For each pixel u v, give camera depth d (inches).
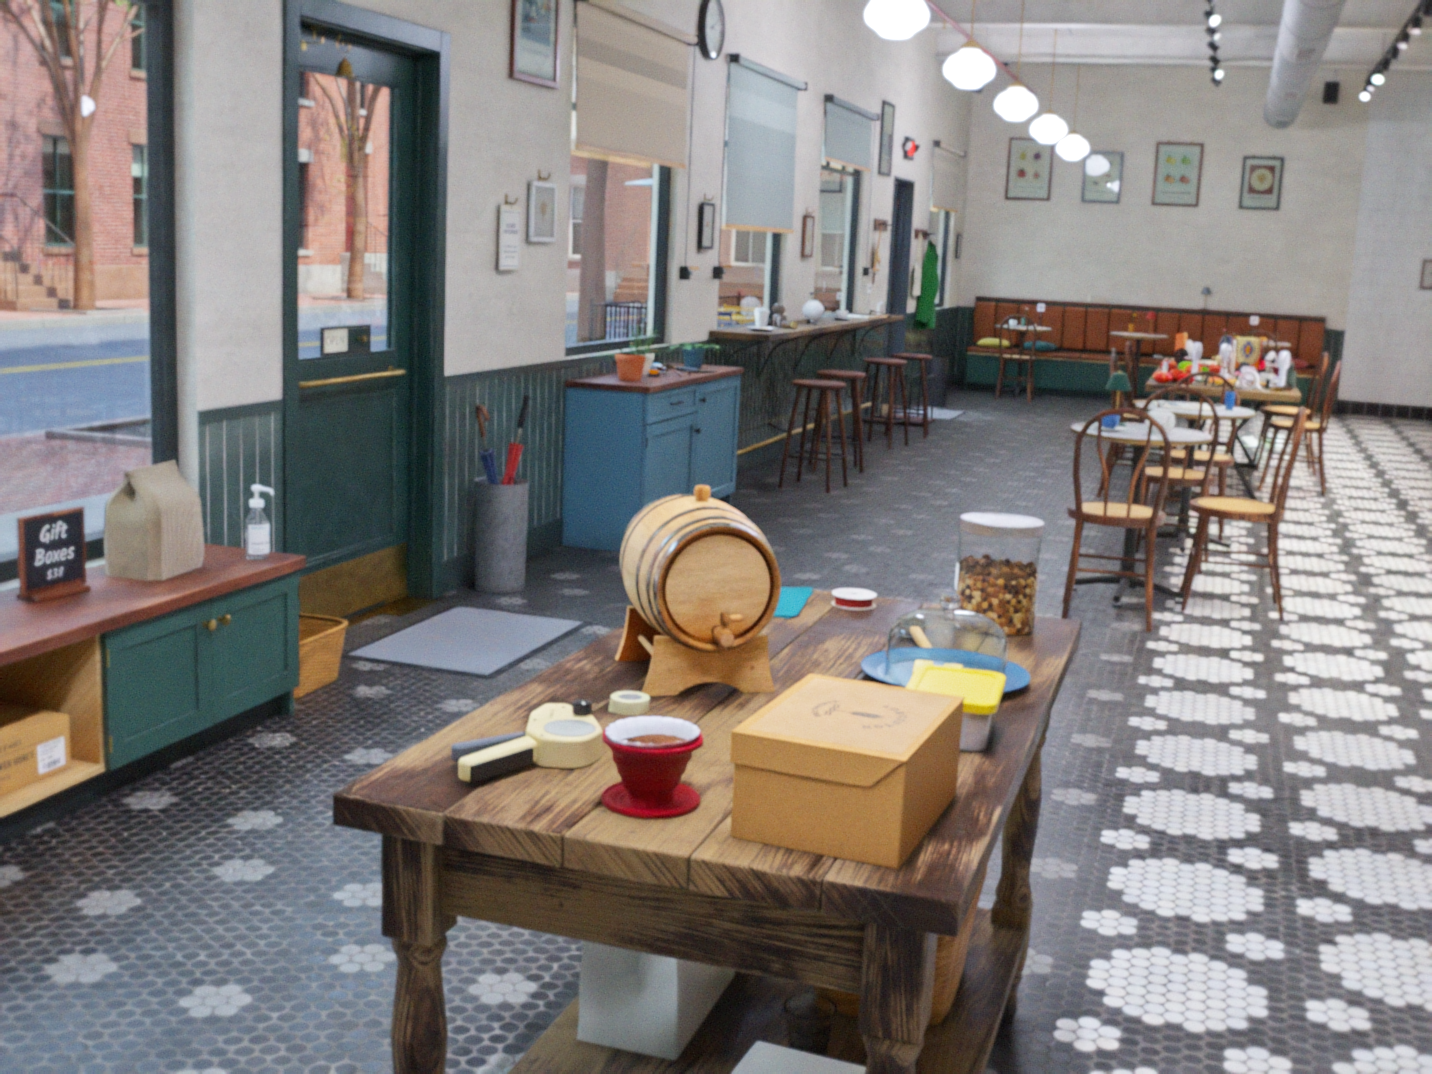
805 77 424.82
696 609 90.42
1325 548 330.96
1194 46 565.43
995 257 690.03
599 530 293.79
